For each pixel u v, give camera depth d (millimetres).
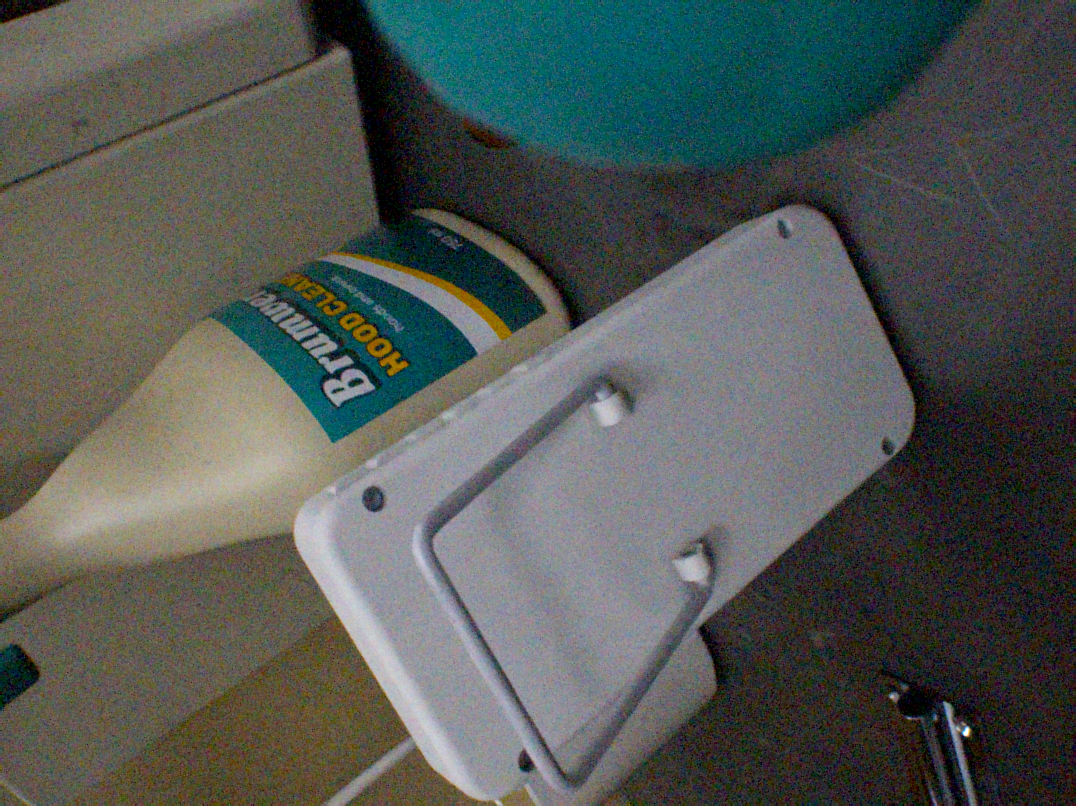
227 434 286
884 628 283
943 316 207
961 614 252
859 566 277
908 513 248
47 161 283
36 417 331
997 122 175
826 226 213
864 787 342
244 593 467
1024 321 192
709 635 378
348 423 287
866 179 204
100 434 298
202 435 288
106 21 294
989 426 212
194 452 286
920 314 212
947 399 218
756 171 228
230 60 303
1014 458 212
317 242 370
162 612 434
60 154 284
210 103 310
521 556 174
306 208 357
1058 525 211
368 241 351
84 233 304
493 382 181
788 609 320
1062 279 180
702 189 247
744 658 364
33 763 434
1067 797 257
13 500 344
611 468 183
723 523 195
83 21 294
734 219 243
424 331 306
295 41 315
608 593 181
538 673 173
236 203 335
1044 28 160
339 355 299
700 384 194
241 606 471
